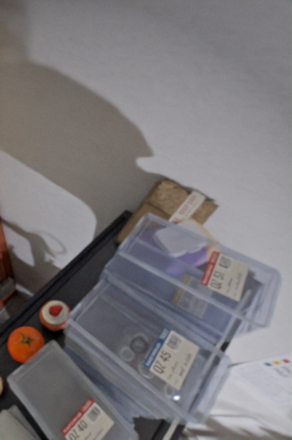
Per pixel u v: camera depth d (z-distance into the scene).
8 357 0.490
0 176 1.109
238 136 0.436
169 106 0.479
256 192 0.473
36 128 0.762
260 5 0.330
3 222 1.435
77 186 0.805
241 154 0.450
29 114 0.744
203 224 0.590
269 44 0.346
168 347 0.247
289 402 0.777
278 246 0.509
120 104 0.540
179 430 0.416
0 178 1.120
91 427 0.281
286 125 0.387
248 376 0.829
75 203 0.869
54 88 0.627
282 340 0.651
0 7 0.584
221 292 0.240
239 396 0.951
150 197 0.589
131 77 0.491
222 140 0.456
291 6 0.314
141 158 0.589
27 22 0.563
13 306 2.194
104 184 0.721
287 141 0.398
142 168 0.604
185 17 0.385
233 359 0.834
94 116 0.601
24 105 0.734
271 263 0.541
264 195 0.467
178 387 0.227
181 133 0.495
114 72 0.507
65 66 0.569
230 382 0.932
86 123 0.629
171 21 0.399
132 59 0.470
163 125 0.508
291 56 0.340
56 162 0.799
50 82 0.623
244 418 1.029
